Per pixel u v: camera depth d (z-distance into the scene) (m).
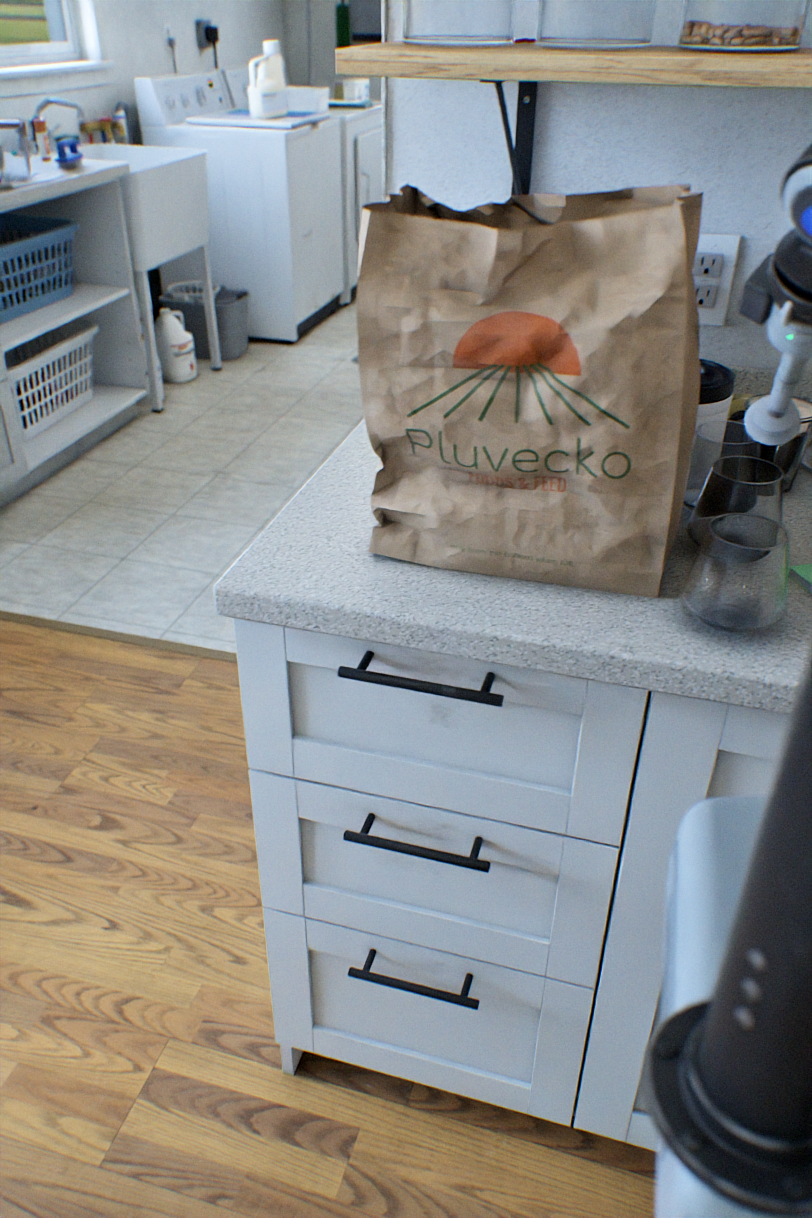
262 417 3.822
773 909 0.325
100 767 2.081
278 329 4.563
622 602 0.947
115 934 1.713
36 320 3.161
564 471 0.903
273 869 1.221
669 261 0.802
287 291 4.453
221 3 4.971
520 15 1.172
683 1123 0.390
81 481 3.299
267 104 4.252
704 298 1.270
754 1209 0.369
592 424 0.870
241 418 3.810
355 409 3.908
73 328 3.566
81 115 3.629
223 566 2.820
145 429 3.701
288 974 1.329
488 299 0.852
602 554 0.933
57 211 3.455
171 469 3.392
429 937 1.204
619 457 0.882
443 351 0.871
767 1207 0.366
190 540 2.952
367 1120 1.436
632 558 0.934
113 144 4.039
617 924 1.099
